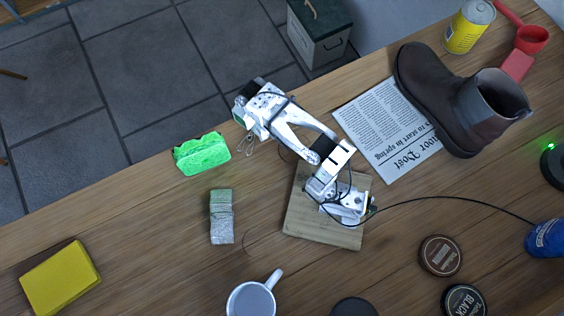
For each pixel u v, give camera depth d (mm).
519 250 721
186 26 1983
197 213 740
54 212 738
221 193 740
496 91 672
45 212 738
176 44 1936
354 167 774
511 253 719
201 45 1936
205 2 2029
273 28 1975
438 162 780
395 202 750
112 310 679
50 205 743
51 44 1931
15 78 1862
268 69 1891
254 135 783
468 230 733
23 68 1882
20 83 1853
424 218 740
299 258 712
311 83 840
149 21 1984
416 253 717
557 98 833
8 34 1949
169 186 758
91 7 2012
